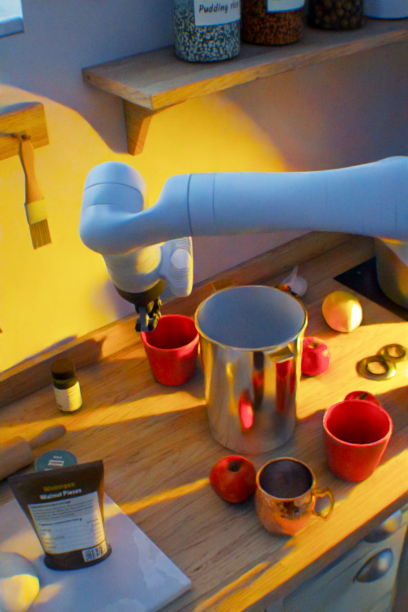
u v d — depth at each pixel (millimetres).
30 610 995
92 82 1171
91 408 1360
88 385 1413
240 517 1140
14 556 1022
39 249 1296
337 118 1610
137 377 1425
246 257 1629
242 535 1111
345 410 1205
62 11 1118
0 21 1072
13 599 969
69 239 1326
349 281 1645
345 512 1134
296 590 1190
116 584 1028
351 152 1689
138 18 1206
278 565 1062
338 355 1446
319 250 1741
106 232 813
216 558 1079
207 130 1406
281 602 1162
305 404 1339
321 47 1217
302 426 1294
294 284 1577
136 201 835
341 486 1178
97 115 1246
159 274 987
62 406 1332
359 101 1629
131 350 1493
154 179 1382
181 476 1216
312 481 1067
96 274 1399
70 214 1304
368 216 761
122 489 1199
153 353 1347
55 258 1326
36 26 1104
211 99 1378
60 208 1285
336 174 767
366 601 1424
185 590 1029
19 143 1117
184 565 1071
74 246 1340
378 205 756
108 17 1172
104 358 1477
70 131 1229
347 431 1225
